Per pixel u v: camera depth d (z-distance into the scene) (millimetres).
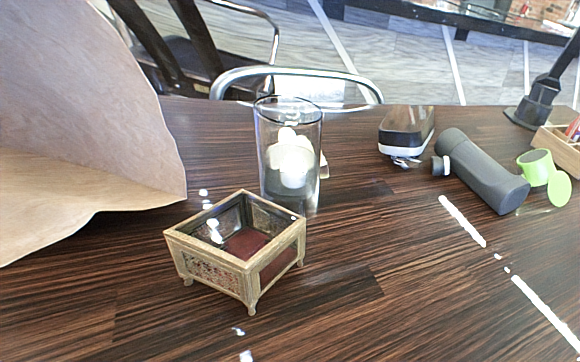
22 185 465
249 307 391
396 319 453
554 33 2620
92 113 455
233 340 378
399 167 762
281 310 419
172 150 473
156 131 457
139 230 459
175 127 648
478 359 441
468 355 442
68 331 368
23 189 453
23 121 491
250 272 356
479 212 709
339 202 608
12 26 412
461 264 570
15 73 447
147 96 427
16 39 423
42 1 389
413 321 458
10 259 403
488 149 978
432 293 504
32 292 392
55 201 436
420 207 665
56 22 397
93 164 512
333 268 490
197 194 531
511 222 713
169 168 487
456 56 2486
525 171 814
